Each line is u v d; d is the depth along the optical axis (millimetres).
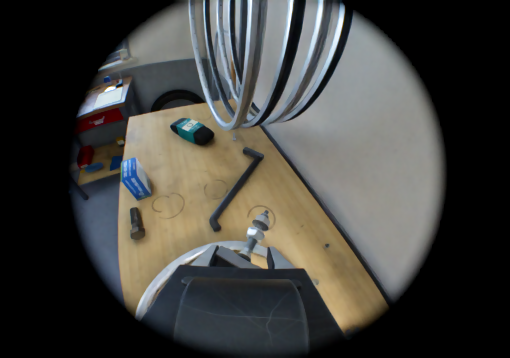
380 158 341
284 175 600
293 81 533
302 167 624
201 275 83
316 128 501
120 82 1224
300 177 647
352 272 401
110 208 1453
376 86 302
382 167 341
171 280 76
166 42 1328
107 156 1595
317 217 501
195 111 830
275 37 541
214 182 553
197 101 1768
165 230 434
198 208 487
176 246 411
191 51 1480
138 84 1473
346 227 491
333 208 526
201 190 528
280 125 685
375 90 307
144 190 468
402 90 259
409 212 304
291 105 377
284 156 717
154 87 1566
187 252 384
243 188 547
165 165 582
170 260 387
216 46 1115
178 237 426
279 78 287
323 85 338
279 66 260
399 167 306
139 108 1591
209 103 625
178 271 84
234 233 448
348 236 492
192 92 1749
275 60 585
